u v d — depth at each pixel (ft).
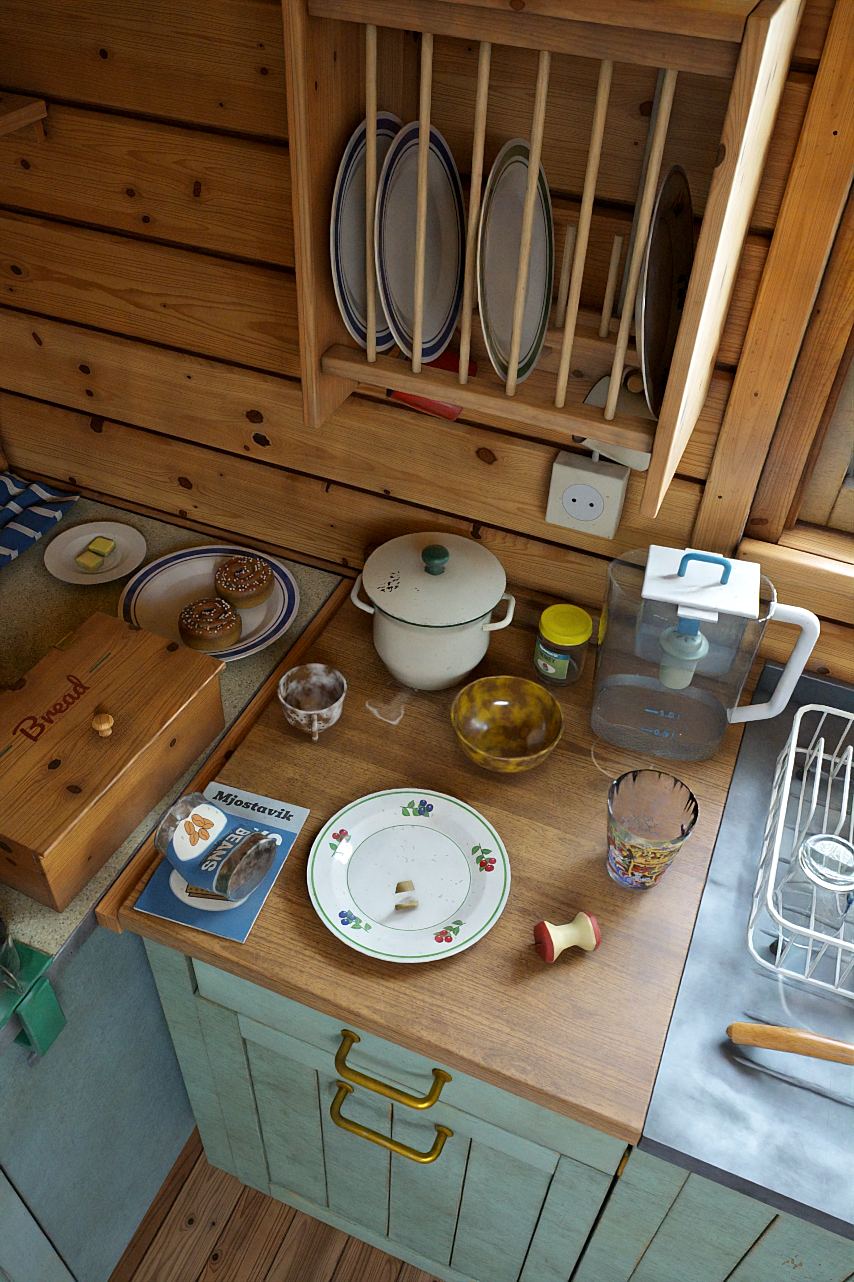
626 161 3.157
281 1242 5.315
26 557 4.750
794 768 3.938
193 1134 5.679
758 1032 3.059
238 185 3.730
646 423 2.946
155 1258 5.231
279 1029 3.606
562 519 3.975
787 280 3.155
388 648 3.995
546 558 4.263
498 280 2.992
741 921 3.440
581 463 3.834
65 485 5.203
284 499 4.636
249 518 4.802
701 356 2.886
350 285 3.087
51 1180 3.942
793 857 3.572
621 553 4.100
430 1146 3.787
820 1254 3.116
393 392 3.664
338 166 2.914
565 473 3.836
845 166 2.900
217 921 3.327
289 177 3.631
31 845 3.160
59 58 3.684
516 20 2.357
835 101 2.811
